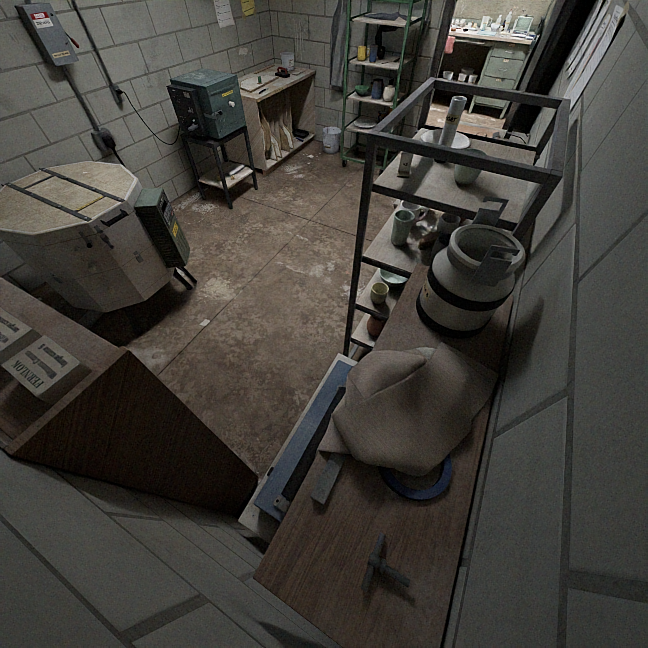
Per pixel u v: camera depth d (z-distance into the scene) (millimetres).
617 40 860
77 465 507
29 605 198
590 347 350
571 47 2008
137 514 528
